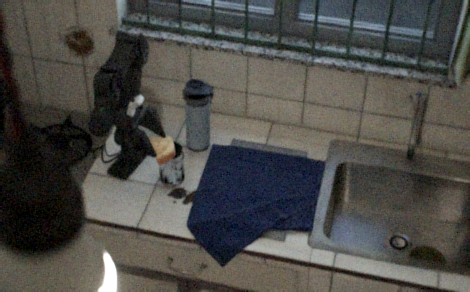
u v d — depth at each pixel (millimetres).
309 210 2422
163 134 2334
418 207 2643
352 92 2590
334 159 2599
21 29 2759
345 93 2600
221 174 2529
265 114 2741
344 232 2604
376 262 2278
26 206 336
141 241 2424
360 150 2634
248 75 2649
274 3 2585
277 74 2617
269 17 2622
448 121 2572
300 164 2570
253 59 2601
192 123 2527
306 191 2483
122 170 2532
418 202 2630
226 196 2456
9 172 337
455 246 2566
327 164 2578
